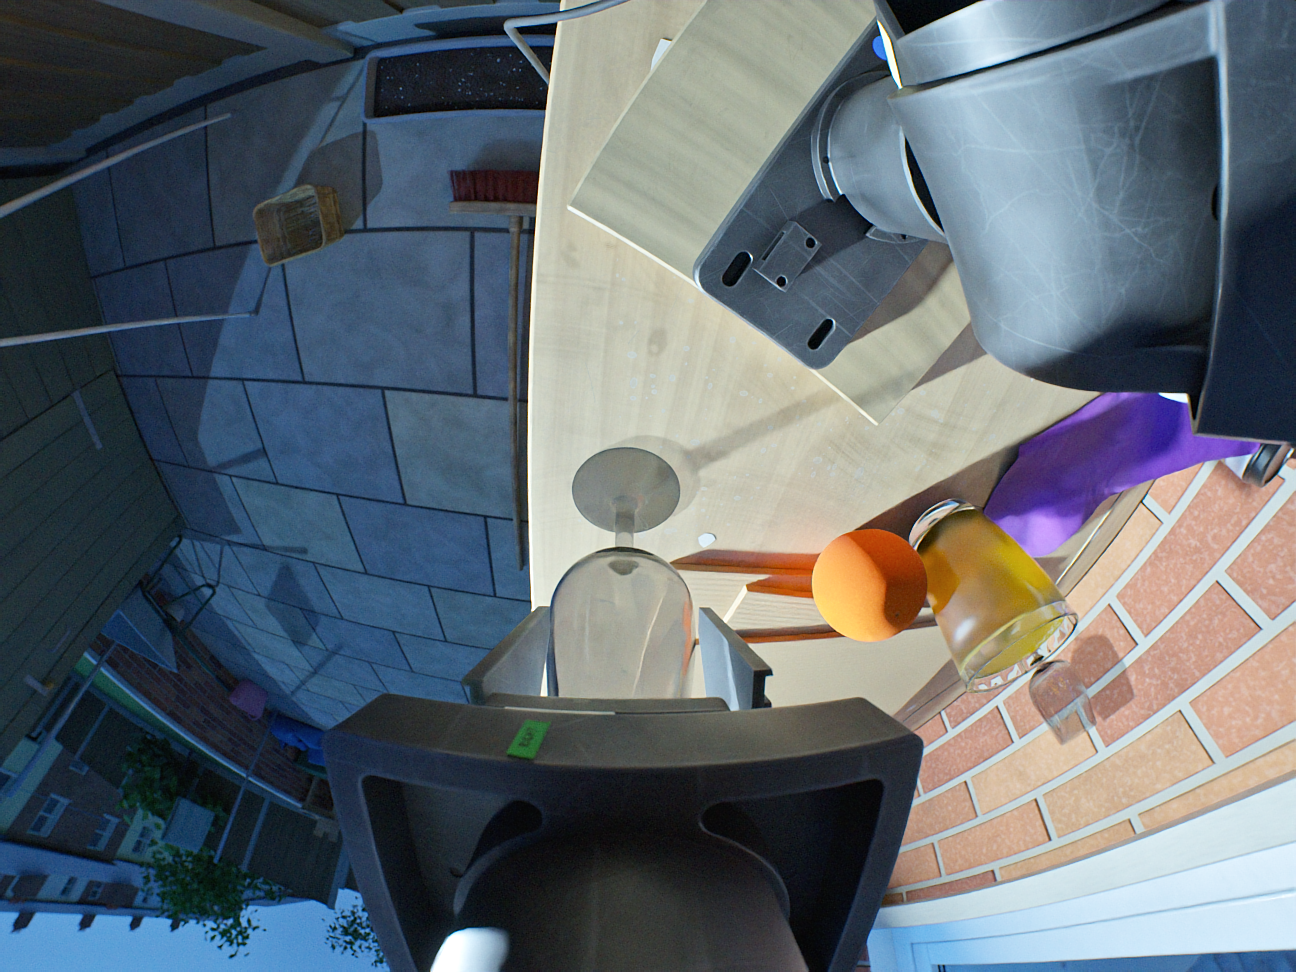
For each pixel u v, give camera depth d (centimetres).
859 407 19.7
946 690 45.7
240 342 101.4
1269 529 11.4
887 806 5.0
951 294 15.9
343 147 72.9
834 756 5.1
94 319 83.2
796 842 6.2
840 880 5.4
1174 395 10.5
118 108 38.8
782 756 5.2
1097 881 15.1
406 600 174.1
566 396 21.7
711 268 15.3
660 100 12.3
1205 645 15.5
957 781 43.4
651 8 10.9
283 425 120.3
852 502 25.6
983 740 41.5
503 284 96.7
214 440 123.7
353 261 90.9
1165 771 15.2
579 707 7.9
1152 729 18.4
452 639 191.5
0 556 50.0
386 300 97.8
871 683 37.4
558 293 18.5
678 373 20.8
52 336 33.4
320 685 251.8
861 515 26.2
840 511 26.0
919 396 20.9
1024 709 36.5
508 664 9.7
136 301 86.6
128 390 107.6
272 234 78.7
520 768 5.1
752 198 13.6
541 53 56.6
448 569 159.5
